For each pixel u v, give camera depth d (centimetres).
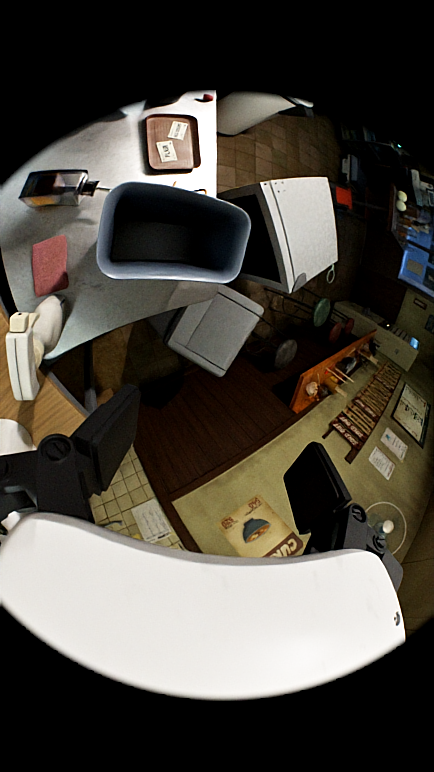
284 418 134.3
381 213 86.4
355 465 103.7
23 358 9.4
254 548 74.6
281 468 107.5
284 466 108.3
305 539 75.4
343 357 146.7
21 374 9.9
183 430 127.7
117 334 116.0
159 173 15.2
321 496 6.7
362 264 227.1
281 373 170.0
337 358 136.7
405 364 177.3
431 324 161.2
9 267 10.8
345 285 244.2
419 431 113.6
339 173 81.9
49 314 16.1
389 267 185.6
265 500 93.9
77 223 14.9
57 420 35.8
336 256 68.5
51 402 32.4
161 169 14.0
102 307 28.3
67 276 20.0
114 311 30.3
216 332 72.4
